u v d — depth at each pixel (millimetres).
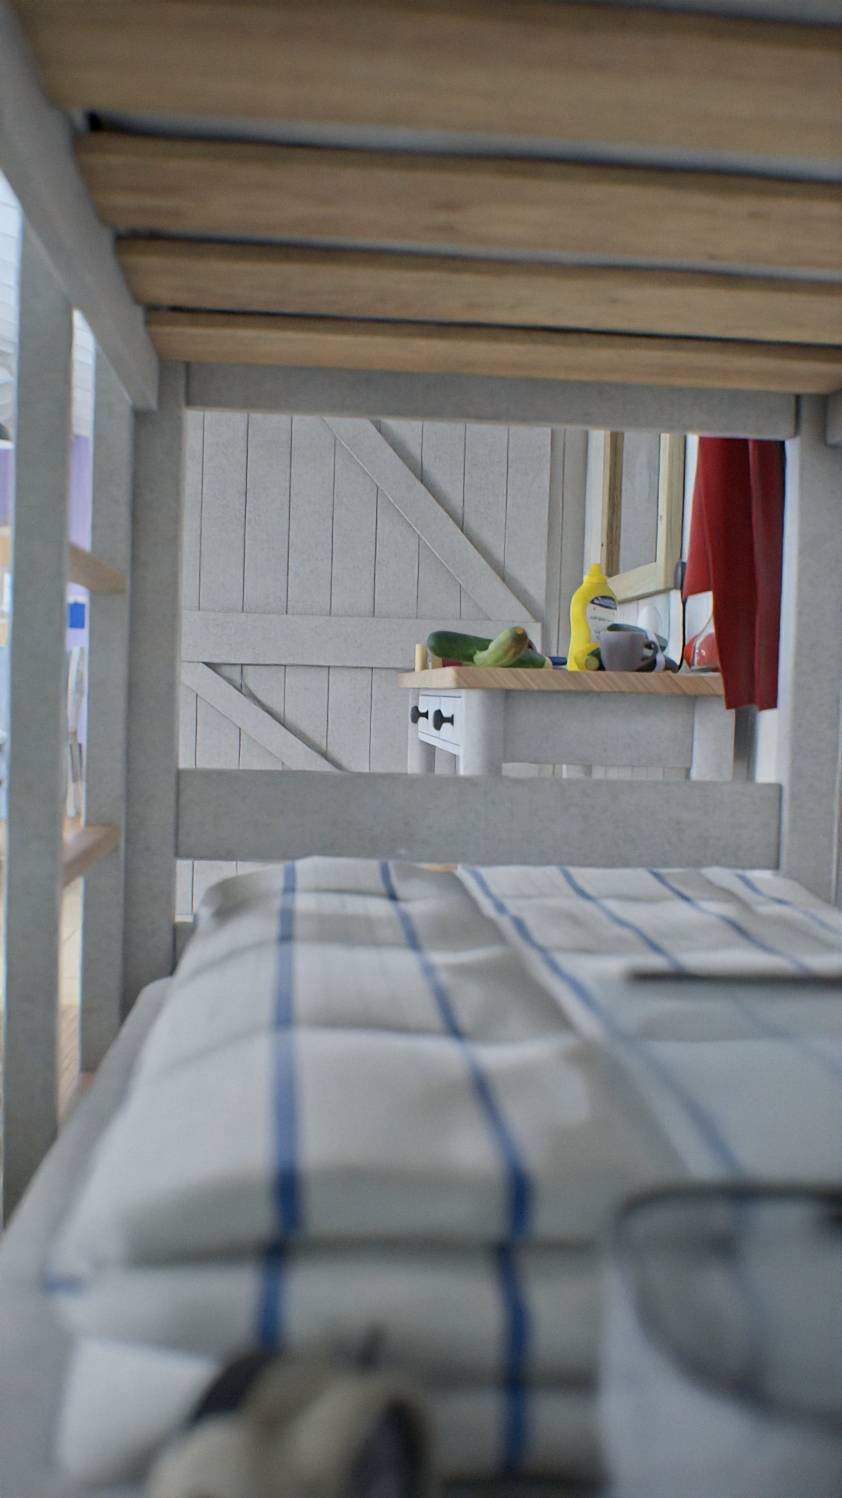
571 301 1184
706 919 1142
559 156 911
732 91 758
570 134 827
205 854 1499
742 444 1754
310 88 773
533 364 1417
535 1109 616
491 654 1913
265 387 1480
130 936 1483
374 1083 625
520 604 3022
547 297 1175
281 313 1320
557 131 823
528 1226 533
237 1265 520
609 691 1838
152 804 1478
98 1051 1459
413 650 3004
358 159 899
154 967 1487
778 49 707
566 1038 728
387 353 1390
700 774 1878
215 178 917
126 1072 1086
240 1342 492
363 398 1491
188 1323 495
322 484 2987
